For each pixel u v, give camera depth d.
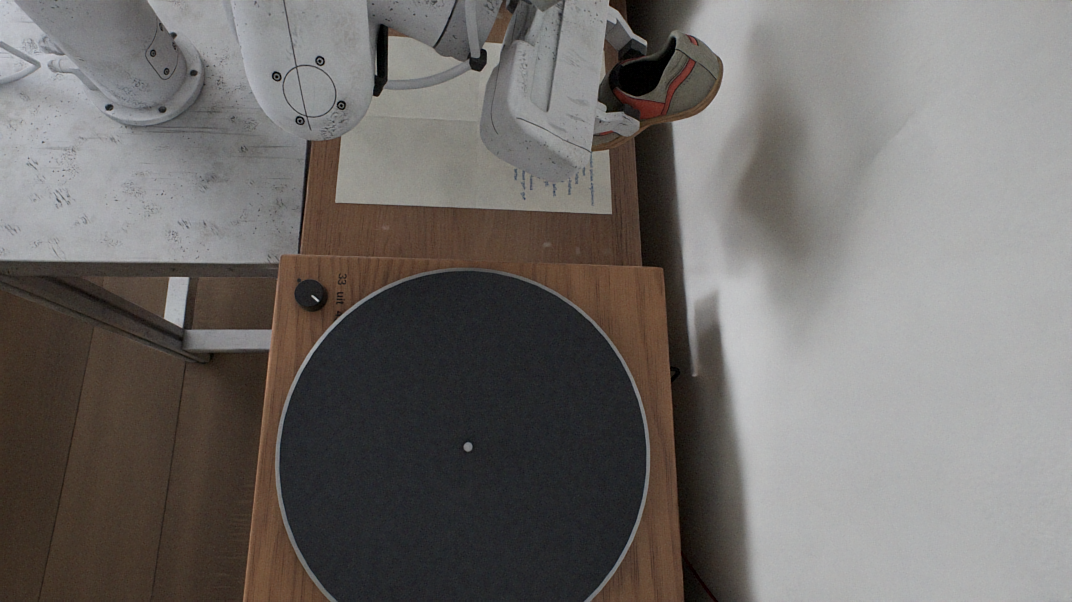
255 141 0.629
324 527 0.424
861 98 0.345
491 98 0.398
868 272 0.335
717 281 0.537
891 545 0.312
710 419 0.544
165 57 0.589
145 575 1.036
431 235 0.592
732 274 0.507
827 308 0.373
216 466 1.093
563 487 0.447
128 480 1.072
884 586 0.317
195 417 1.111
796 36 0.415
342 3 0.312
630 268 0.523
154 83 0.594
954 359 0.275
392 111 0.623
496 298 0.480
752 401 0.466
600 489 0.450
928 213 0.293
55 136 0.609
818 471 0.377
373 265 0.500
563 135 0.391
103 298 0.785
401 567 0.422
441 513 0.434
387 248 0.584
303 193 0.620
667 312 0.667
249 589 0.428
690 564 0.567
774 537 0.427
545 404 0.462
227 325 1.161
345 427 0.443
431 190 0.604
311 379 0.450
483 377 0.463
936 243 0.288
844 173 0.359
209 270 0.619
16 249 0.575
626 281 0.519
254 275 0.638
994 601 0.253
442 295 0.477
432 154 0.614
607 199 0.621
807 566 0.386
